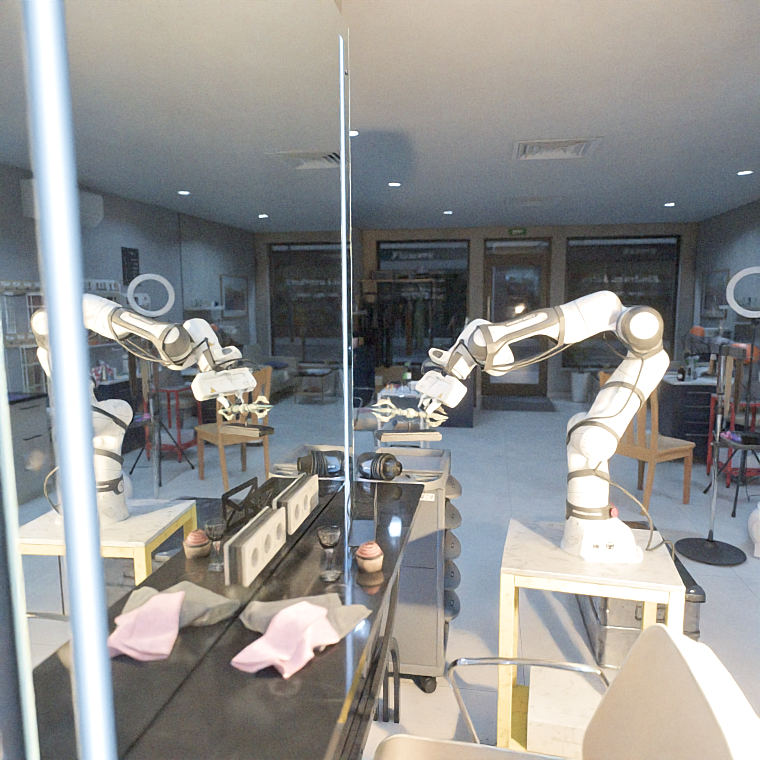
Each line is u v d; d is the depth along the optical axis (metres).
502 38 2.512
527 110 3.477
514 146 4.277
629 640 2.468
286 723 0.898
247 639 1.120
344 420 2.049
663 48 2.619
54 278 0.685
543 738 1.728
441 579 2.257
